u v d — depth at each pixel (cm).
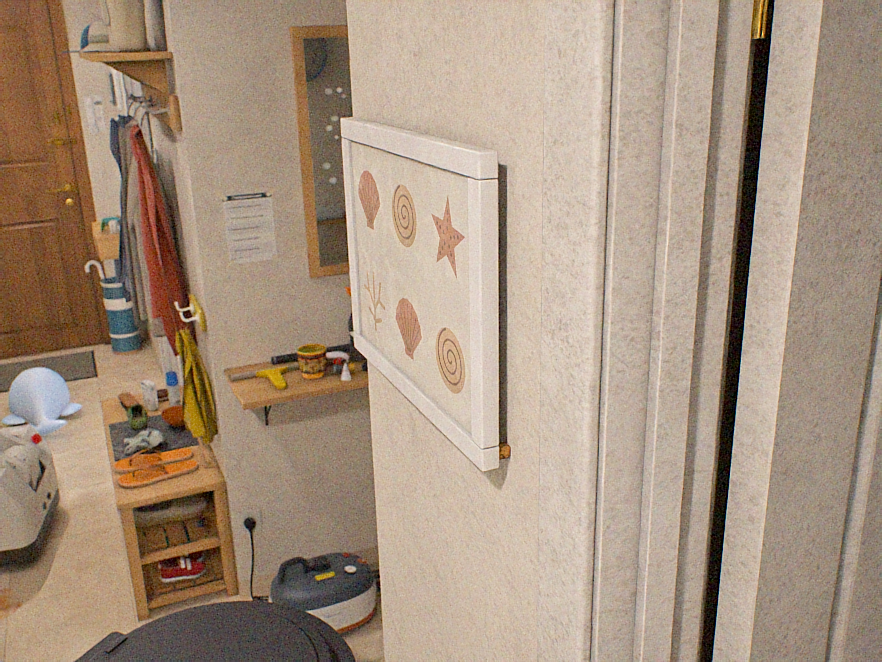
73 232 525.4
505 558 81.8
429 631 107.1
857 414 69.0
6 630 285.5
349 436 296.5
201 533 292.5
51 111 501.5
